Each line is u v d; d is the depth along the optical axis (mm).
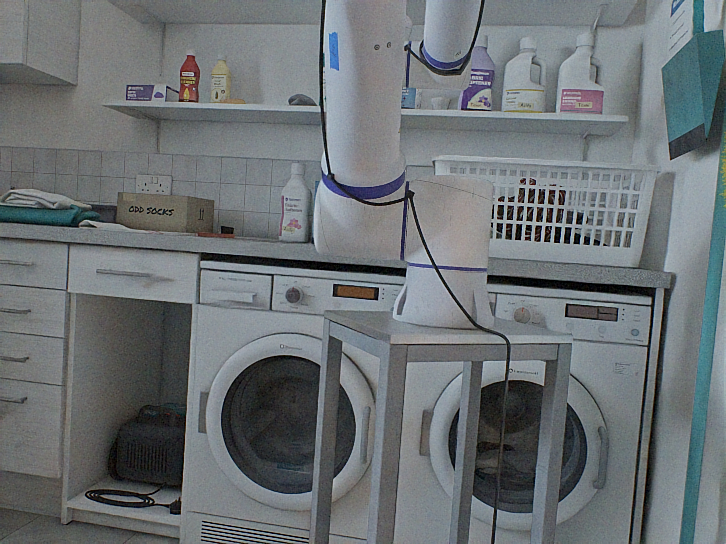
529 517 1579
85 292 1841
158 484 2075
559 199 1654
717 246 1089
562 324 1584
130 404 2216
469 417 1444
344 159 1098
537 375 1558
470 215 1164
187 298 1780
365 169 1101
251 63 2318
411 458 1676
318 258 1661
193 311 1799
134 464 1991
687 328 1400
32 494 1979
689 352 1374
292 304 1717
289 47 2288
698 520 1244
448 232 1162
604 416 1577
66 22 2363
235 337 1757
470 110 2052
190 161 2372
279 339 1690
